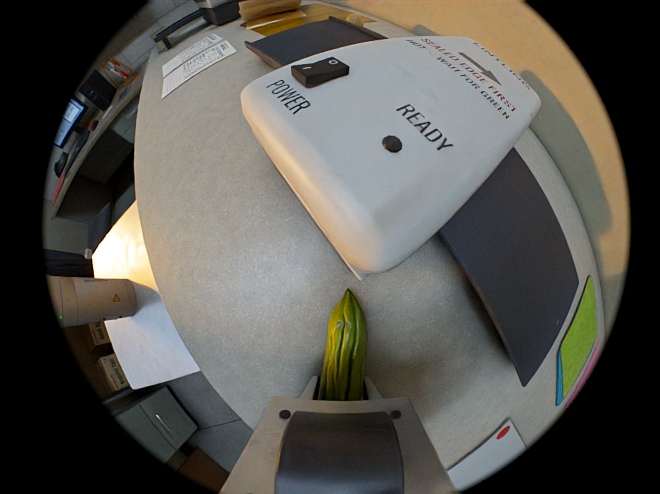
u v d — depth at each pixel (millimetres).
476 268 118
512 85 98
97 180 913
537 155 197
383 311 149
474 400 120
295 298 151
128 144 1063
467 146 74
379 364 137
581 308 128
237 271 155
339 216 69
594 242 152
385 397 128
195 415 727
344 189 68
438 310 148
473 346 138
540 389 107
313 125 74
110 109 493
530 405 102
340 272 156
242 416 118
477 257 119
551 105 145
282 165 84
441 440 107
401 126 75
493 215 127
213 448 635
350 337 114
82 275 410
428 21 222
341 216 69
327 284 154
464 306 148
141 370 189
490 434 98
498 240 122
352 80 83
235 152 182
